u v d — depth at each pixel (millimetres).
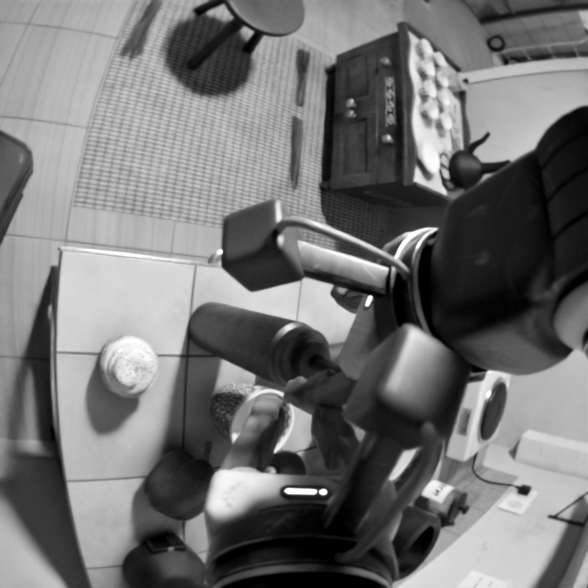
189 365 418
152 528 394
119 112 961
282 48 1281
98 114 922
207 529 120
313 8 1358
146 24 934
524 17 2162
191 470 358
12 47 694
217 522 116
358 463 95
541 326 94
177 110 1073
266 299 475
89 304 344
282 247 124
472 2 2306
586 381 994
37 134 821
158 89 1022
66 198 908
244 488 128
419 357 87
